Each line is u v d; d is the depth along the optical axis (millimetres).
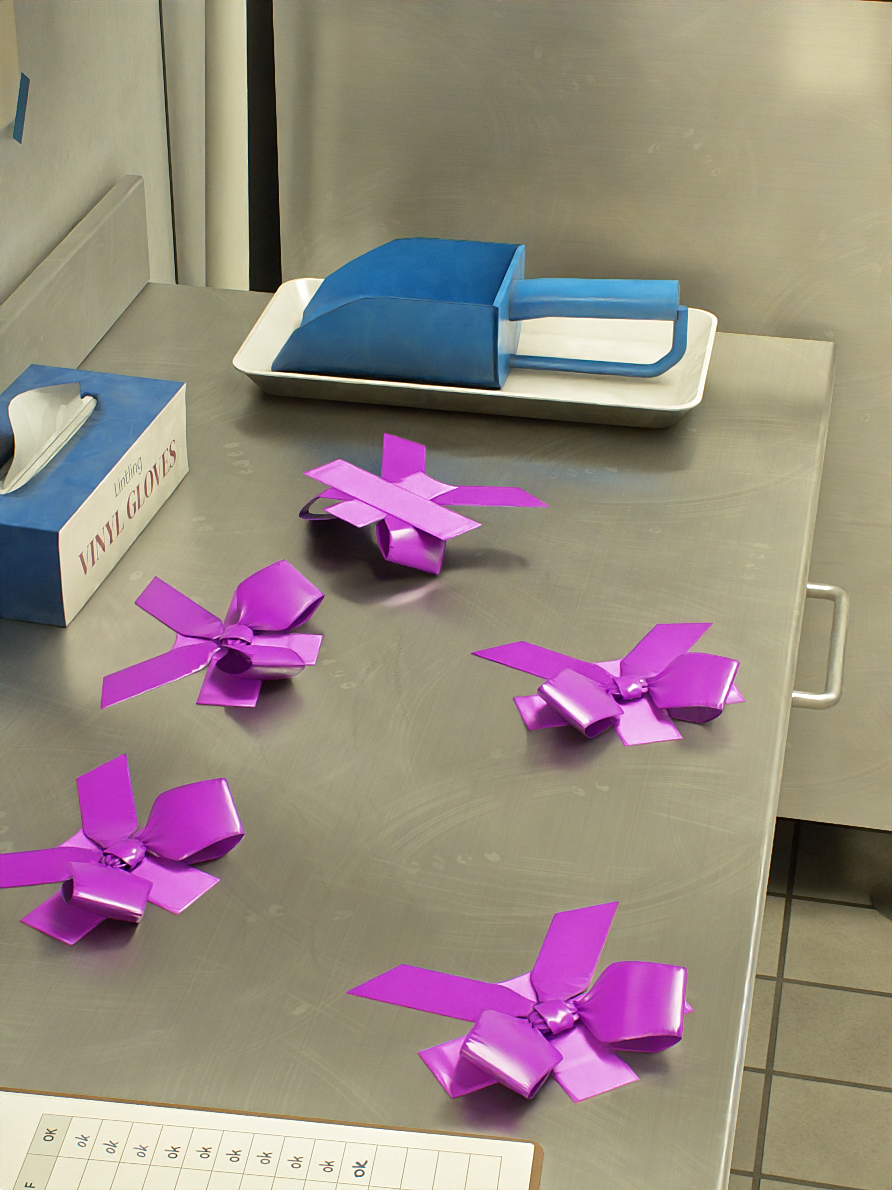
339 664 1482
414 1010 1188
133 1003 1192
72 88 1866
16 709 1434
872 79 2129
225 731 1413
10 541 1496
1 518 1496
